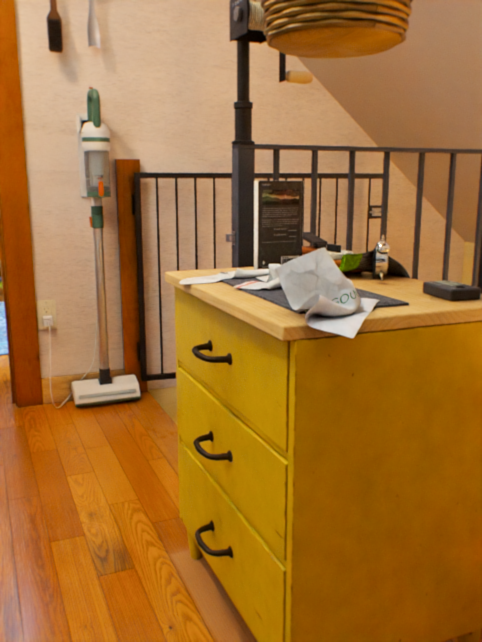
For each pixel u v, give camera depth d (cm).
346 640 98.0
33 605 129.6
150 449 205.3
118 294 251.3
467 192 267.4
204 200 257.3
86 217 240.7
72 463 195.1
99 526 159.3
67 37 225.9
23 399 243.3
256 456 99.4
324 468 89.9
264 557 99.8
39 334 242.6
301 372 85.3
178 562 144.2
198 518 131.4
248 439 102.0
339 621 96.7
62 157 233.2
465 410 98.1
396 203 292.9
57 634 121.3
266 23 99.3
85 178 236.7
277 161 142.9
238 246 141.9
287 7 94.0
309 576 92.7
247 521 107.2
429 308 94.1
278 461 91.8
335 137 274.3
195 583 136.7
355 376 88.8
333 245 130.4
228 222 263.1
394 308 94.1
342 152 277.0
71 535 155.3
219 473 116.7
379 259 119.9
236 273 119.4
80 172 235.6
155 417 232.1
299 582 92.2
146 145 244.0
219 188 258.7
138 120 241.1
